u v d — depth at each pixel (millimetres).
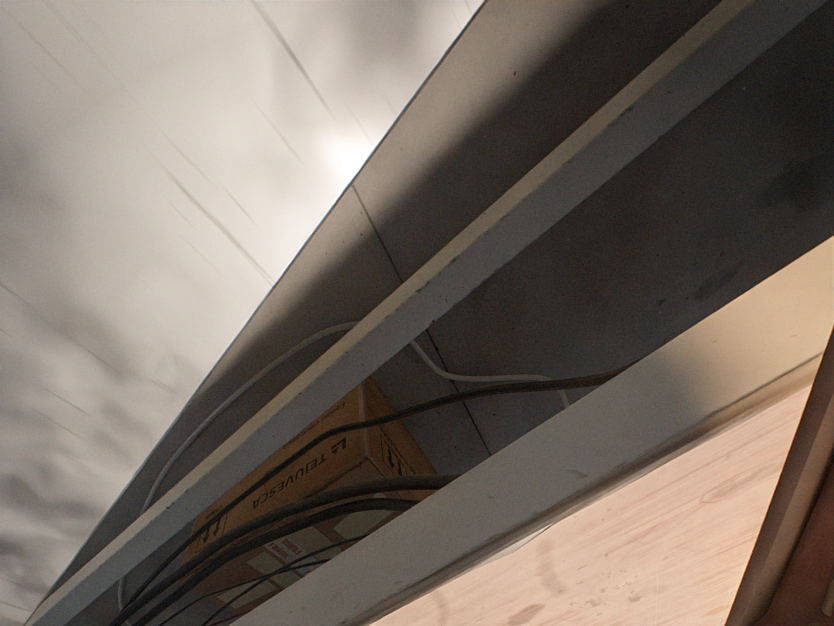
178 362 268
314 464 775
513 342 909
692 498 222
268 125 199
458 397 467
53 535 352
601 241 794
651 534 238
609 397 243
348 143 206
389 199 712
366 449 706
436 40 187
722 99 675
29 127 190
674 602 294
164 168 205
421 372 931
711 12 421
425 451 1078
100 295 238
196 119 195
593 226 776
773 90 675
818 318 194
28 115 187
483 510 259
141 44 177
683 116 437
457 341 893
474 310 853
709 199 768
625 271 836
